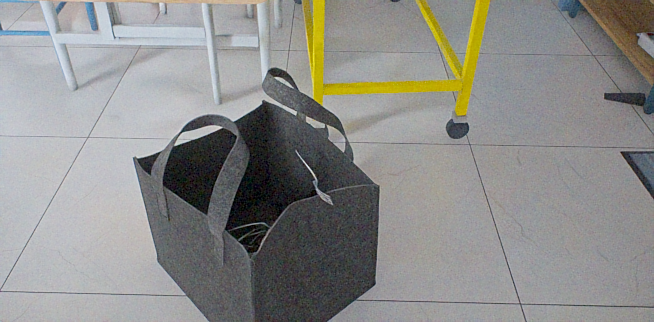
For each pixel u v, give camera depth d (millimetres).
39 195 1550
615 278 1331
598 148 1728
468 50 1577
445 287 1308
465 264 1363
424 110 1889
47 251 1390
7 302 1270
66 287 1303
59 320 1233
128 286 1306
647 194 1564
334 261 1188
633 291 1301
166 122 1828
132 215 1490
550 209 1515
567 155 1700
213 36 1748
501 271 1346
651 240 1427
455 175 1625
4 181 1596
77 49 2220
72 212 1498
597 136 1777
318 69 1569
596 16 2231
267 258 1024
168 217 1144
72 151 1706
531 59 2171
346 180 1213
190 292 1259
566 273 1342
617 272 1345
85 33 1807
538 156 1696
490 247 1406
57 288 1301
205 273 1133
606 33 2350
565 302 1276
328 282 1201
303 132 1293
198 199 1337
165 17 2455
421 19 2450
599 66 2130
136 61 2146
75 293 1290
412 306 1266
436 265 1360
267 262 1028
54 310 1253
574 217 1491
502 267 1356
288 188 1444
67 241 1416
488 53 2208
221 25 2395
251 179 1440
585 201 1540
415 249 1400
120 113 1868
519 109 1896
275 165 1444
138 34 1749
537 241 1423
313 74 1580
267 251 1017
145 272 1339
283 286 1108
